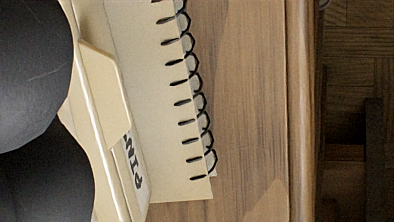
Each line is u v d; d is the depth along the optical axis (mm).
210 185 369
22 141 74
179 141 359
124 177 337
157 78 345
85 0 310
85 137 316
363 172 1059
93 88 308
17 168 85
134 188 347
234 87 359
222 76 357
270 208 388
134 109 355
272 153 373
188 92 347
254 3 339
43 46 71
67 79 75
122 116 312
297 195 382
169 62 341
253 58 351
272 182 380
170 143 360
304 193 382
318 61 870
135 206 347
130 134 347
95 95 309
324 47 1133
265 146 371
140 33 336
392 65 1130
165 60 341
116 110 311
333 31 1119
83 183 89
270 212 389
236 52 351
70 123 306
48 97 73
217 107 365
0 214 83
